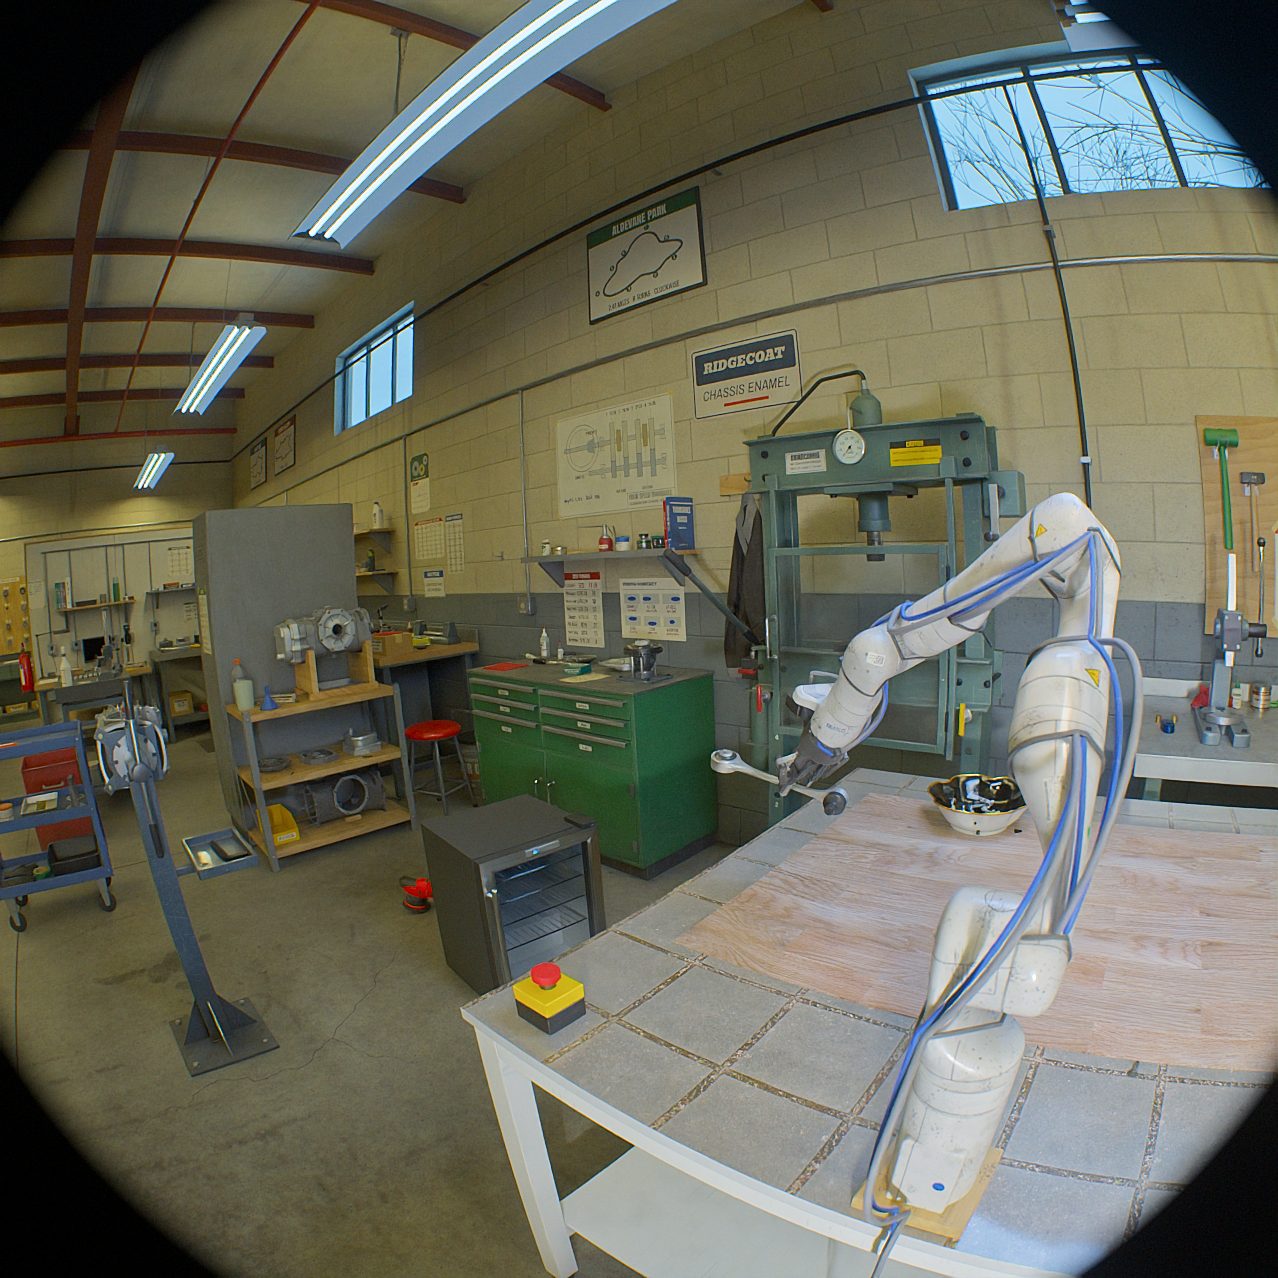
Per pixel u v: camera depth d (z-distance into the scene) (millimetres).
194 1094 1301
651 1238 868
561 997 790
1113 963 737
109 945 1961
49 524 6489
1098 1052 572
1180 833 1065
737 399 2914
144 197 2922
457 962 2121
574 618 3795
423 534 4808
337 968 2132
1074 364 1864
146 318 4660
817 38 2239
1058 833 379
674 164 2925
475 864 1849
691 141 2830
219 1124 1214
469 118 2025
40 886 1930
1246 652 1621
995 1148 468
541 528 3900
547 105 3183
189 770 4506
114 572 5281
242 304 5317
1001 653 1946
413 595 5004
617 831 2938
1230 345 1488
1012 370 2092
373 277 5136
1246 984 566
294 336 6509
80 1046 1313
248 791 3222
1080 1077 545
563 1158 1309
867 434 1997
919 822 1382
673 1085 675
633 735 2797
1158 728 1515
